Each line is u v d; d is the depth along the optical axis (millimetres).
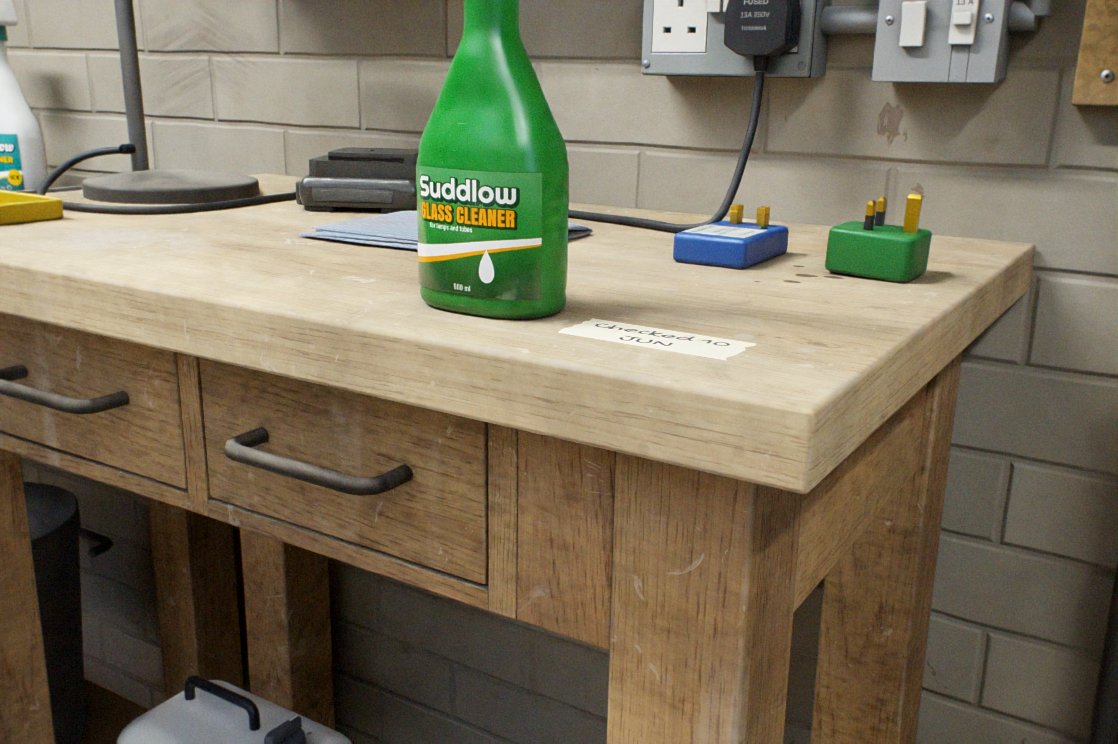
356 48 1109
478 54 512
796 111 876
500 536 552
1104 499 818
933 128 823
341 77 1128
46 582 1233
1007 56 777
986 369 842
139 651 1586
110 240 745
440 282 545
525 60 519
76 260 672
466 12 515
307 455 618
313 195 903
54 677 1272
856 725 855
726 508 472
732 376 442
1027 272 785
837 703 860
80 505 1583
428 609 1241
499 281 526
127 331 618
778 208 903
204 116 1254
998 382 840
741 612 480
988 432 853
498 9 509
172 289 593
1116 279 780
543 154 512
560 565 535
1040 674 875
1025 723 891
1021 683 885
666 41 876
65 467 756
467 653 1223
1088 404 809
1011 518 858
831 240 660
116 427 712
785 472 414
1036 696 881
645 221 843
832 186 874
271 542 1198
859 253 651
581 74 975
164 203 939
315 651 1266
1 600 914
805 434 406
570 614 539
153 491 706
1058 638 861
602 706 1132
